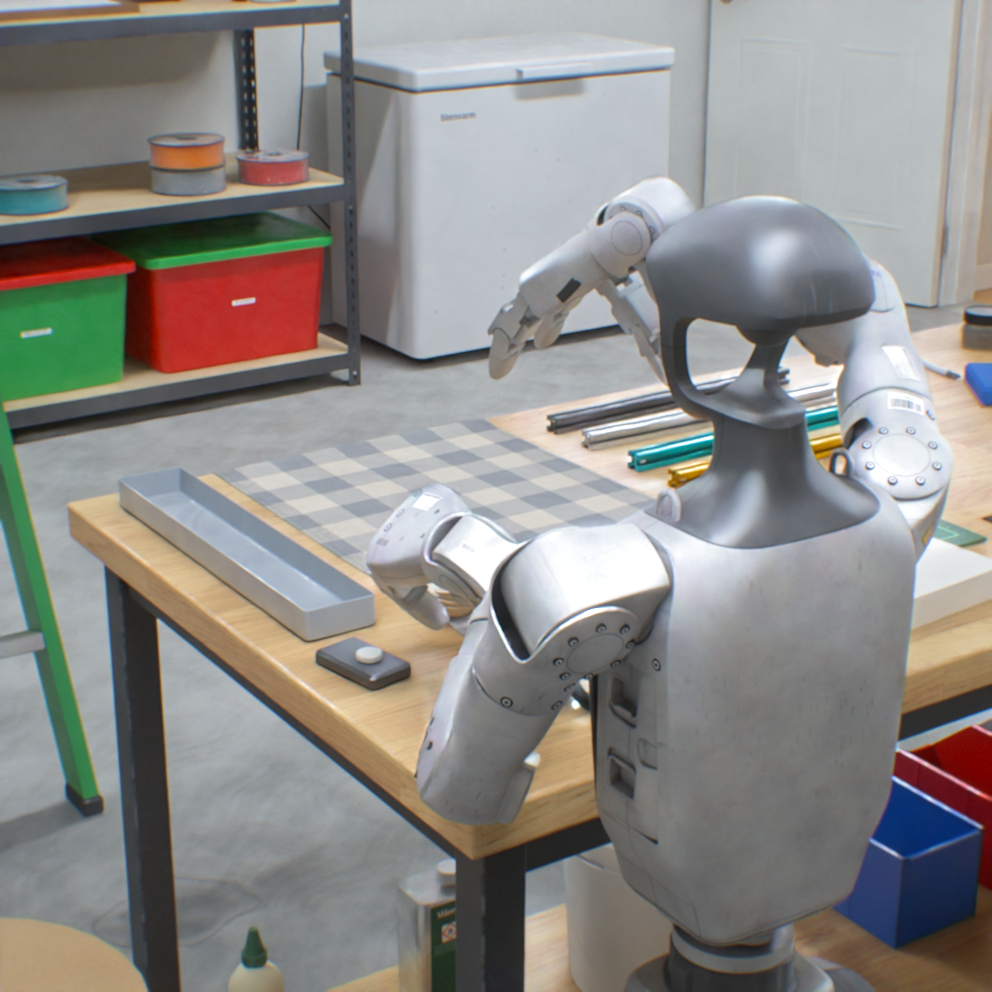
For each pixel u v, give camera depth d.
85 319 4.925
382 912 2.847
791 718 1.226
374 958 2.735
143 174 5.278
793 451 1.210
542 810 1.393
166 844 2.063
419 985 2.184
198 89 5.523
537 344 1.569
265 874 2.947
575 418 2.163
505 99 5.374
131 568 1.831
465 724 1.239
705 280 1.162
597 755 1.290
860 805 1.297
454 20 5.925
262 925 2.815
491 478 2.019
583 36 5.904
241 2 5.027
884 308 1.420
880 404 1.348
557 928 2.411
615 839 1.304
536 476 2.025
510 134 5.417
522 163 5.468
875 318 1.415
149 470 4.697
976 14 5.895
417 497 1.494
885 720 1.283
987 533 1.873
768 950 1.327
